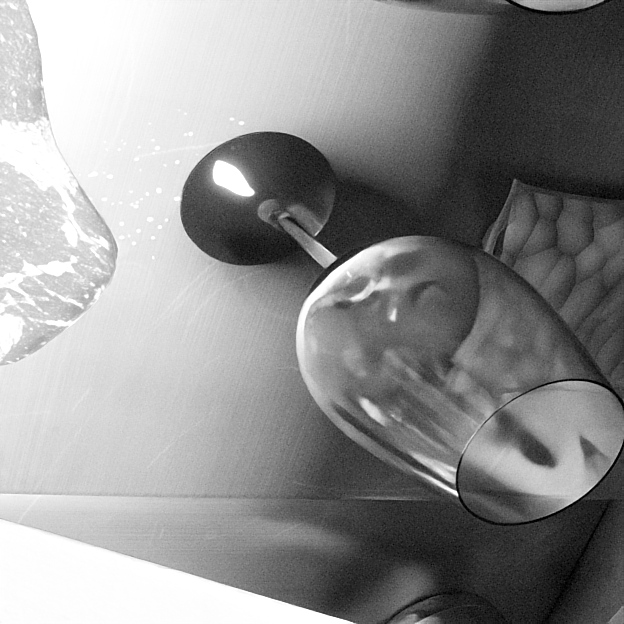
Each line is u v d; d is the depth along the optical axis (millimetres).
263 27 495
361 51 516
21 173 470
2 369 530
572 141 581
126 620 59
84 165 496
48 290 499
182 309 548
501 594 827
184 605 61
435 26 523
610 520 826
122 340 545
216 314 556
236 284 552
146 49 481
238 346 569
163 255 531
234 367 575
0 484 559
